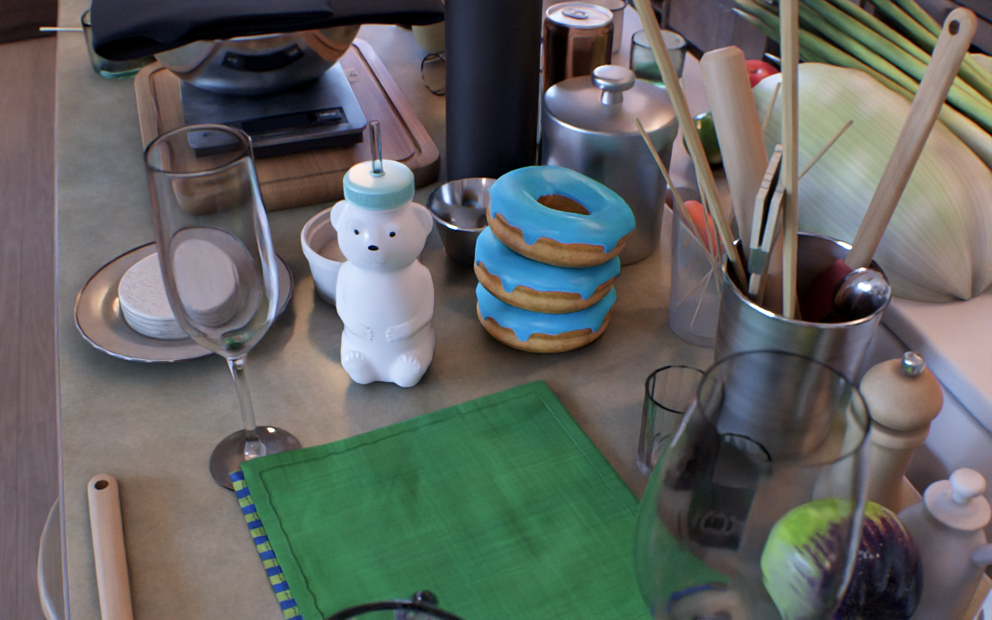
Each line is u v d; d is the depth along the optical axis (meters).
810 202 0.700
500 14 0.715
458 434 0.640
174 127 0.919
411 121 0.921
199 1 0.812
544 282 0.650
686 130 0.531
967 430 0.608
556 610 0.540
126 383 0.681
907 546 0.475
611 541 0.576
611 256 0.651
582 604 0.543
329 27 0.819
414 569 0.561
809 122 0.720
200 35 0.801
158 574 0.560
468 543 0.575
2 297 2.454
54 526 0.666
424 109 0.984
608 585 0.552
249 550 0.574
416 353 0.657
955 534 0.496
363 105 0.947
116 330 0.707
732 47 0.550
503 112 0.770
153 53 0.797
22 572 1.817
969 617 0.536
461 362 0.696
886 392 0.520
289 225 0.827
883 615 0.490
